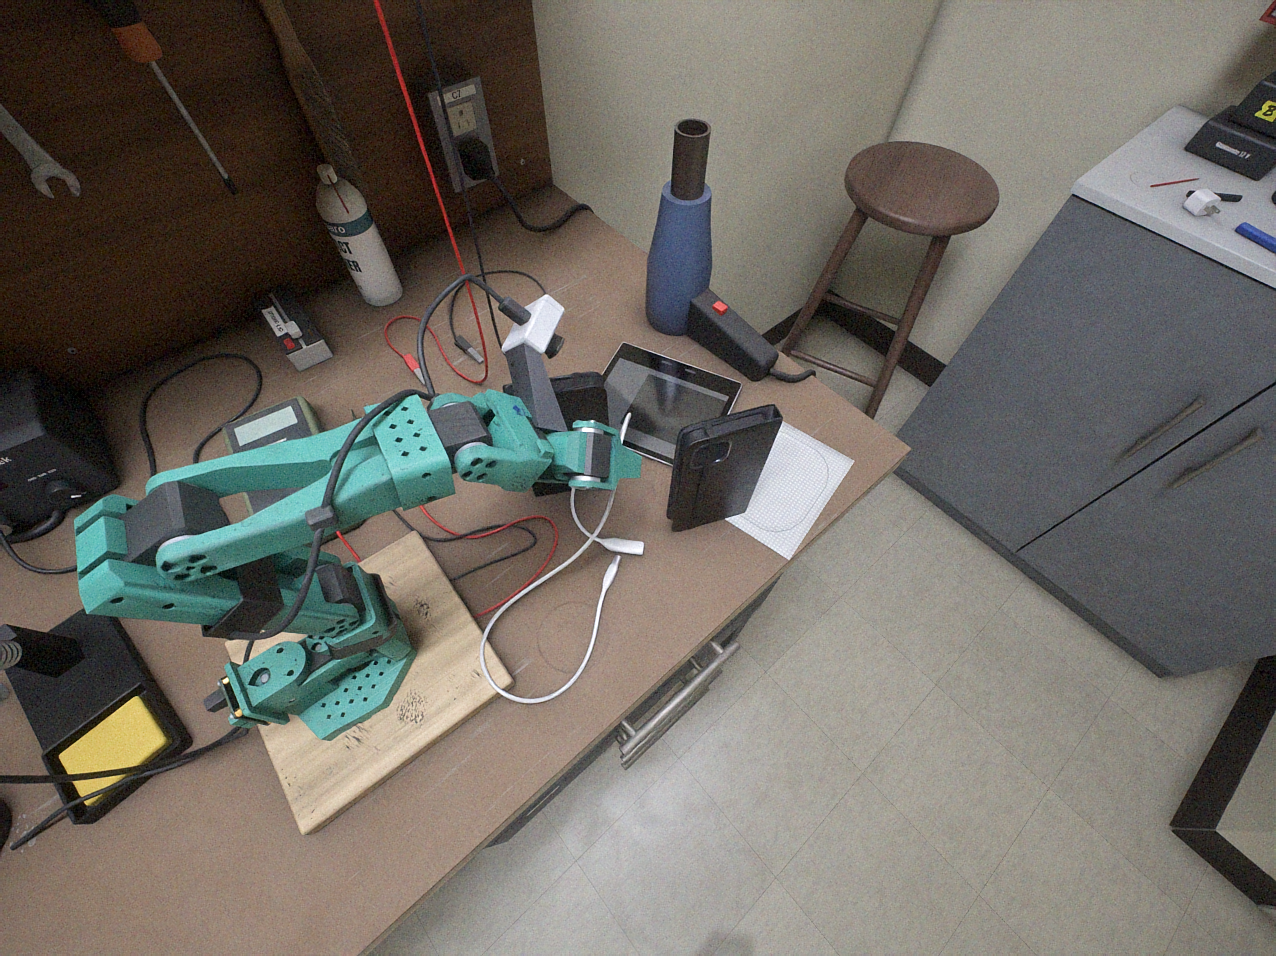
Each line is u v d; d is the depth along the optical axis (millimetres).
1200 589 1144
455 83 620
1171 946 1092
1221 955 1086
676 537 539
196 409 610
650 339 678
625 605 502
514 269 742
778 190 1314
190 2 476
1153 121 1098
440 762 434
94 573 226
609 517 549
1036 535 1376
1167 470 1063
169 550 232
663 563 525
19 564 493
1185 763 1263
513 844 1160
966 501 1484
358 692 428
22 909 382
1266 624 1085
